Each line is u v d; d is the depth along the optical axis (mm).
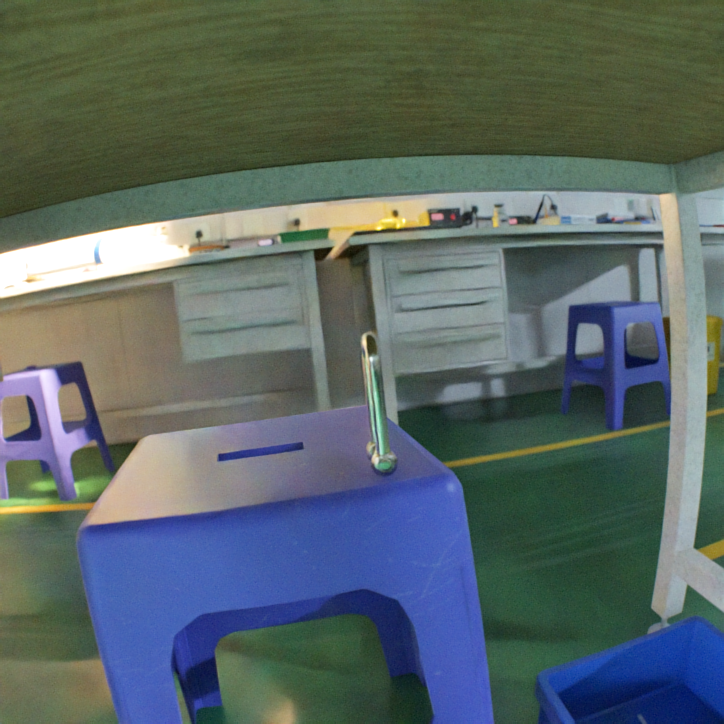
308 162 529
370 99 353
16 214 496
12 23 166
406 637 724
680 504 639
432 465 396
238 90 305
